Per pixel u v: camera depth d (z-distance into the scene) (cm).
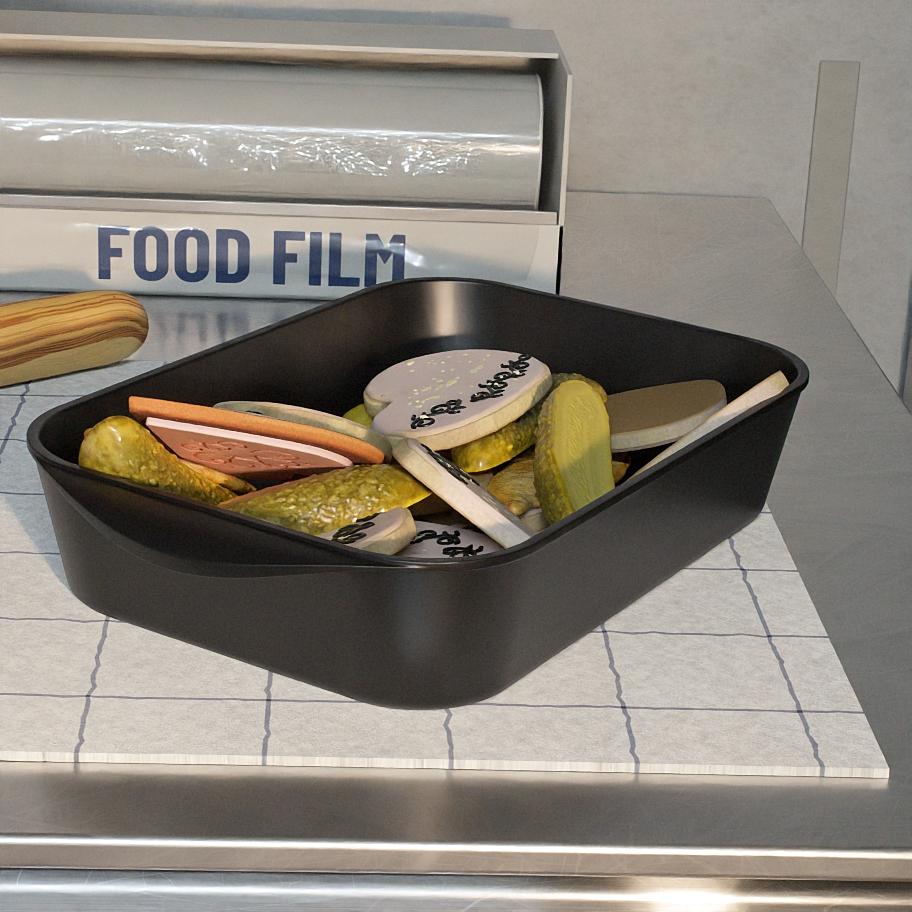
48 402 106.5
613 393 102.7
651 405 97.2
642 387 101.9
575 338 103.4
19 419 104.1
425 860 72.2
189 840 71.7
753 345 99.0
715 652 84.9
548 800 74.8
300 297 124.3
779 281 131.6
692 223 142.6
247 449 84.2
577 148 149.9
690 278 131.4
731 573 91.7
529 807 74.3
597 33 147.4
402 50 125.5
